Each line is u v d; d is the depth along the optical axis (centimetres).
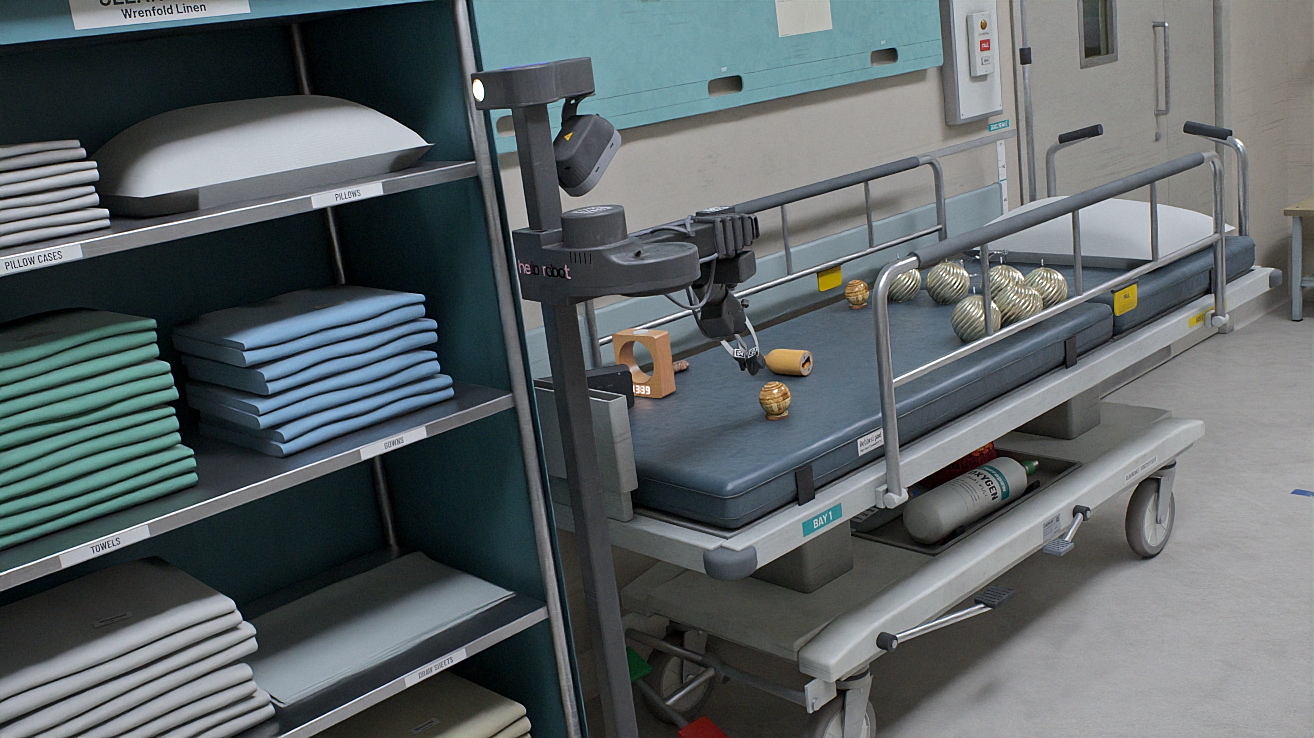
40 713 162.9
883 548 269.8
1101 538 338.6
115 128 204.1
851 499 217.4
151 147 172.9
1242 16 486.0
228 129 177.1
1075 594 310.2
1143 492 317.7
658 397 251.4
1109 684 269.6
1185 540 331.0
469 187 198.5
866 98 339.2
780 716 273.9
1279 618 286.8
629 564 297.8
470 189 198.5
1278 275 325.4
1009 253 329.6
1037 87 398.3
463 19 185.4
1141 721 255.0
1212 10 473.1
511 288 196.3
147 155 171.6
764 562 203.8
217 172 172.5
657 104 283.8
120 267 206.9
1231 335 500.3
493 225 192.9
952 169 368.4
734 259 193.2
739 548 199.6
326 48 218.2
